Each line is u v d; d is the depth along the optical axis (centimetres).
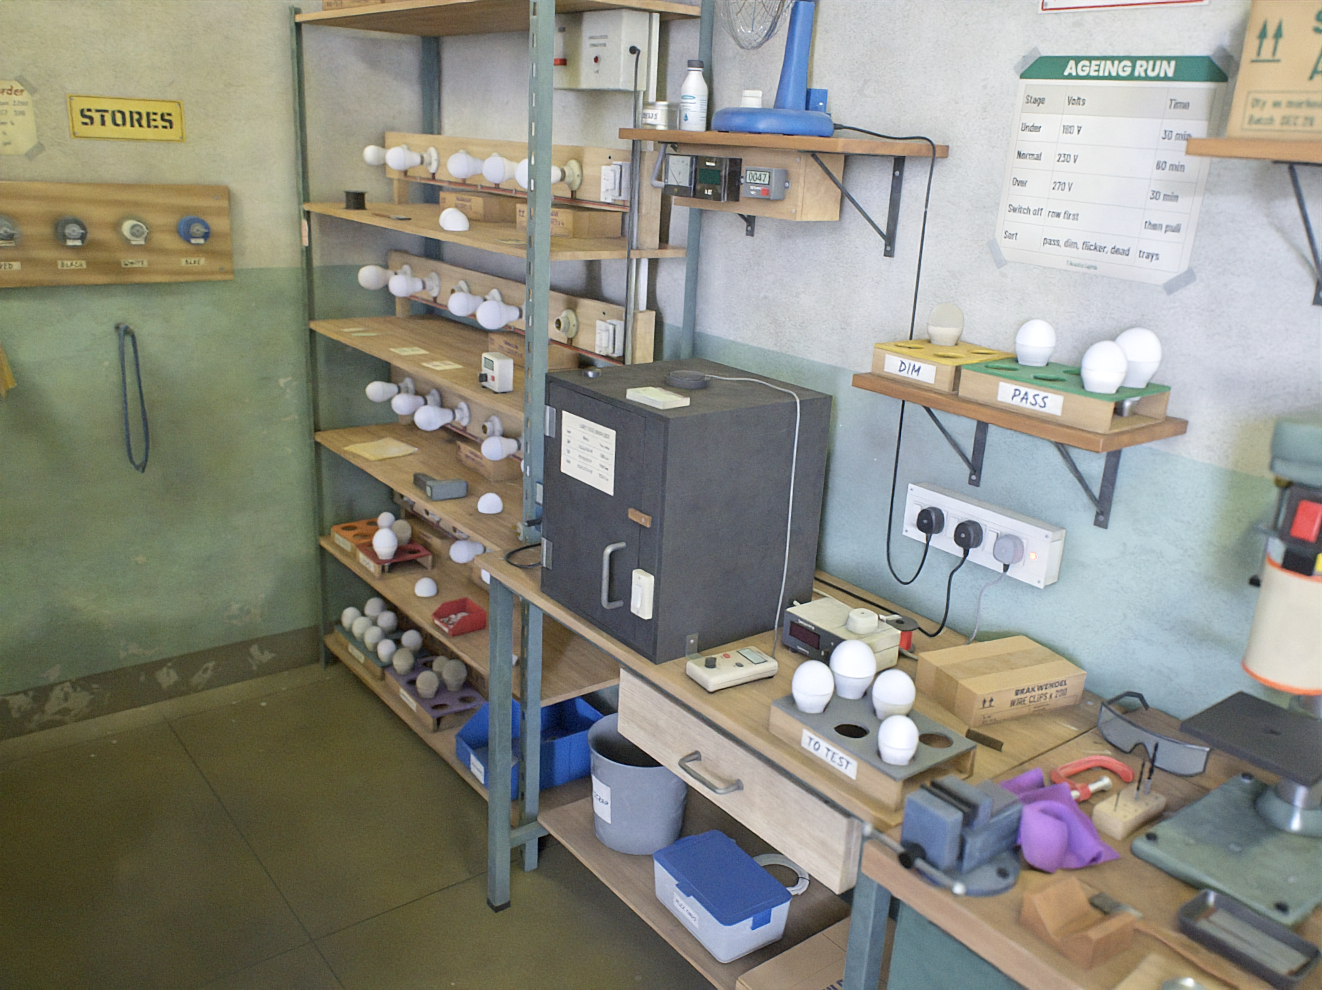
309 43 288.0
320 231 303.4
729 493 173.3
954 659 168.7
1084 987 108.5
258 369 303.4
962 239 180.4
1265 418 147.1
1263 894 120.4
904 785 144.2
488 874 235.7
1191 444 155.5
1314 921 120.2
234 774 280.1
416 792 276.8
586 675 251.0
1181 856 126.2
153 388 288.0
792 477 180.4
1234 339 148.7
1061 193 165.2
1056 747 156.9
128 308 279.0
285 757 288.7
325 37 290.1
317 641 337.5
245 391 302.9
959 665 166.8
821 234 204.5
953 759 148.9
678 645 175.8
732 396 177.1
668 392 171.8
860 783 142.9
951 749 144.7
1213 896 120.4
